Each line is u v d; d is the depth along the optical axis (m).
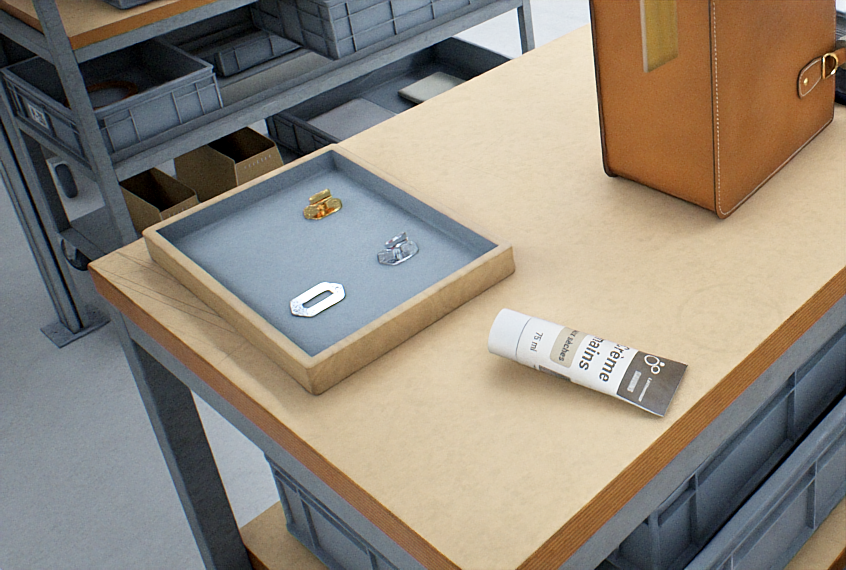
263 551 0.969
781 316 0.726
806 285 0.755
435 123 0.986
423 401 0.666
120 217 2.214
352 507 0.634
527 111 1.001
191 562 1.873
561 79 1.058
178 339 0.728
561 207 0.854
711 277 0.767
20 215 2.298
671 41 0.358
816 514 0.970
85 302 2.540
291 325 0.725
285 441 0.661
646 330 0.718
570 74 1.067
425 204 0.823
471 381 0.680
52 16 1.998
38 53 2.094
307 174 0.890
